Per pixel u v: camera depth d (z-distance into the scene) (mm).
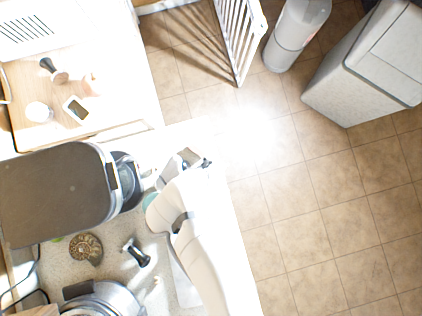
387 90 1254
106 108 997
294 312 1794
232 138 1865
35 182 616
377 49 1170
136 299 870
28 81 999
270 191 1846
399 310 1809
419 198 1863
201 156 921
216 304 386
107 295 784
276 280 1806
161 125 1696
